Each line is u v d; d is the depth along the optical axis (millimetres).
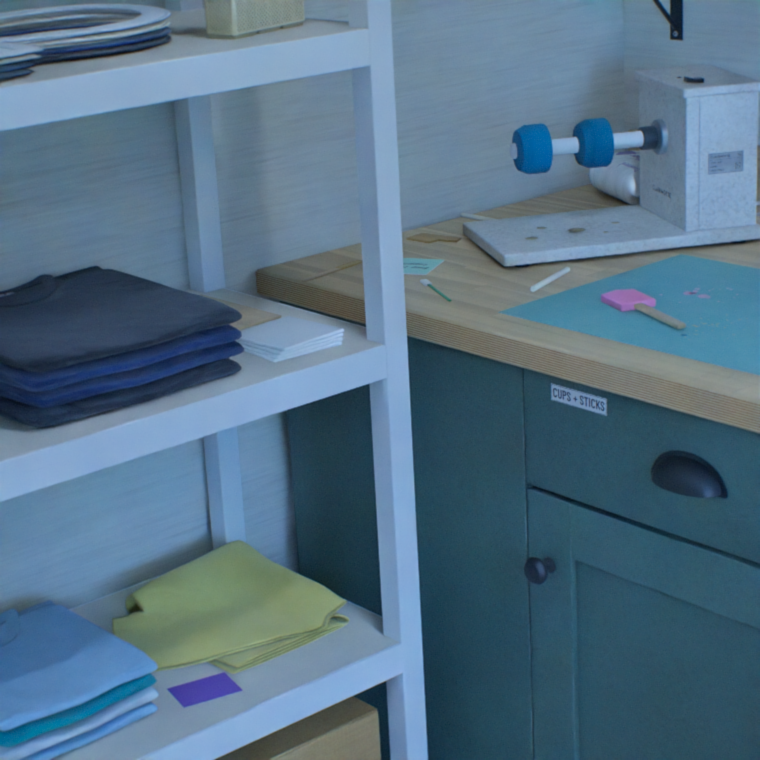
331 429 2390
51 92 1697
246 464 2483
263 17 1936
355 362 2024
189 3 2202
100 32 1836
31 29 1962
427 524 2281
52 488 2279
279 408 1963
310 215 2468
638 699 2072
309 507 2474
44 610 2161
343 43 1918
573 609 2112
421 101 2560
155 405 1884
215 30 1913
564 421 2041
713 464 1884
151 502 2388
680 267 2260
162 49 1861
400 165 2559
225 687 2079
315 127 2442
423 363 2209
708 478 1880
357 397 2329
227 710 2029
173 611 2231
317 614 2194
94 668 2006
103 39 1835
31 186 2170
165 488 2399
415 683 2198
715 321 2028
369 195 2005
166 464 2392
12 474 1754
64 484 2290
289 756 2116
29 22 1957
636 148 2799
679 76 2383
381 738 2477
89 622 2119
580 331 2019
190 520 2438
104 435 1817
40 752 1933
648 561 1993
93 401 1860
